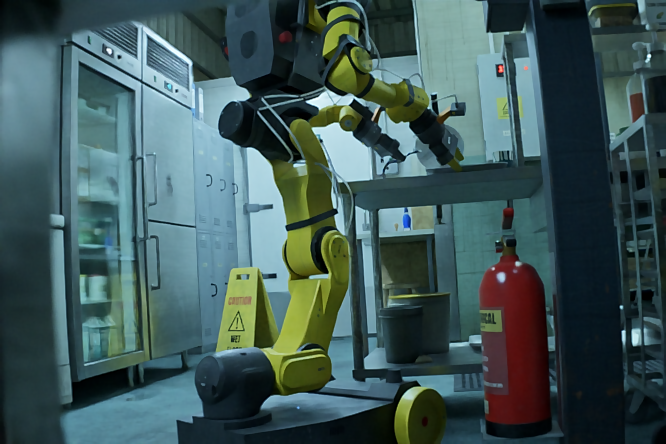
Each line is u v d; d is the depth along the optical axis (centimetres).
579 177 144.5
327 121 236.0
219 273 530.0
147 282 347.3
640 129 168.0
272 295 566.8
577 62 146.4
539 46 148.3
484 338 149.2
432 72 403.5
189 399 295.2
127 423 244.8
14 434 20.0
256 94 195.6
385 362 230.6
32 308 21.9
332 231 192.7
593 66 145.6
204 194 511.4
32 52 22.7
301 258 193.1
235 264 568.9
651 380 193.7
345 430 168.0
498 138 377.5
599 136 144.3
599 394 139.9
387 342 227.8
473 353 237.3
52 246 23.5
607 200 142.9
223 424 158.7
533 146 373.4
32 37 22.7
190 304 399.8
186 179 408.8
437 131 191.4
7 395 20.0
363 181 220.7
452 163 198.1
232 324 382.7
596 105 144.9
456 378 310.2
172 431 230.2
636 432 183.2
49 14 23.8
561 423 145.1
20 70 22.0
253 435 154.4
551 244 151.3
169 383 345.1
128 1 24.8
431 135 191.6
